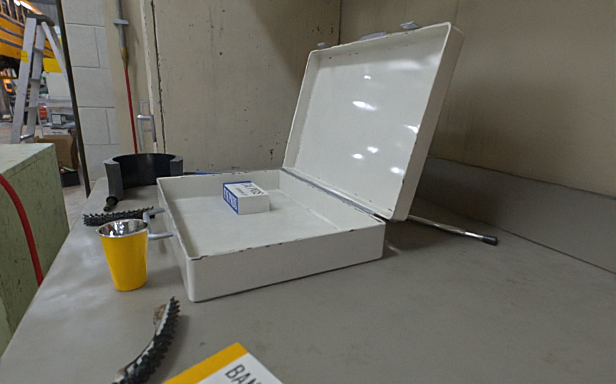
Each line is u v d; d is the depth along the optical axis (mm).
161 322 275
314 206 587
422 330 302
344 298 346
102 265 393
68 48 1814
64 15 1651
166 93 833
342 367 257
